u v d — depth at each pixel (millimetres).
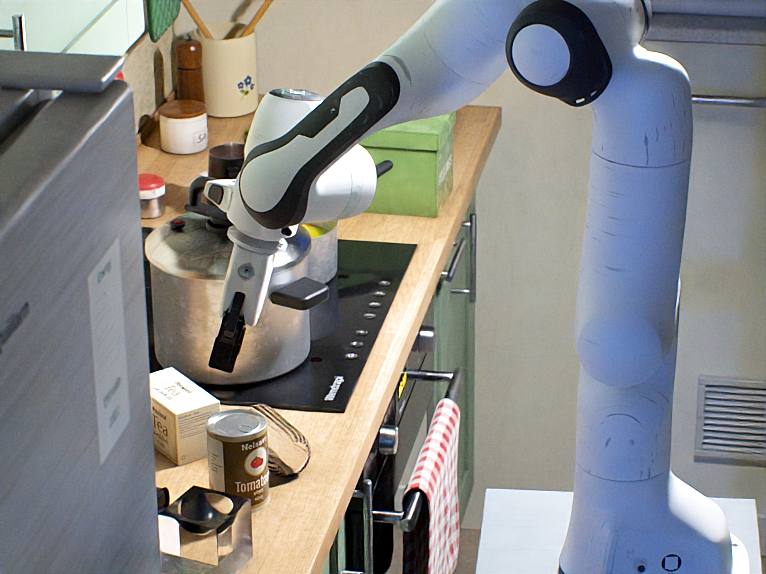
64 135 1552
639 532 2609
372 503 3178
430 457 3323
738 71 4099
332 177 2636
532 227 4294
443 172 3725
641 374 2466
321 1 4189
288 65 4252
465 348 4286
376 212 3723
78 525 1600
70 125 1571
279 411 3072
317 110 2570
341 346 3244
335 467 2924
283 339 3130
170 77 4221
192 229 3139
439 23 2501
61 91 1642
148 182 3696
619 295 2462
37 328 1482
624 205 2459
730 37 4074
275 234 2751
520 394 4441
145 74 4056
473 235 3936
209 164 3685
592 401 2589
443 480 3356
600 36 2397
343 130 2548
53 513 1541
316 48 4228
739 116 4132
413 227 3669
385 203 3713
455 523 3510
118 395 1675
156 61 4121
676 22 4107
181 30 4262
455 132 4079
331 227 3493
